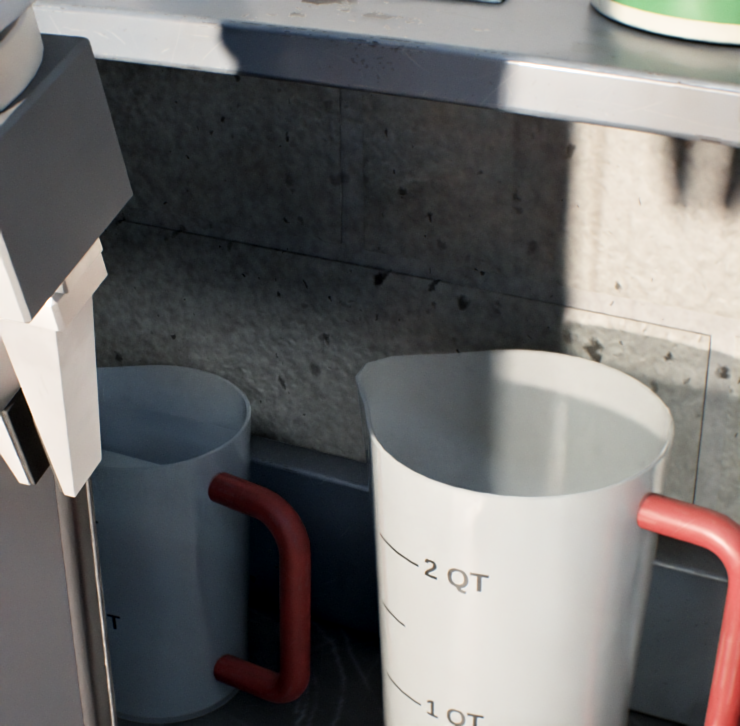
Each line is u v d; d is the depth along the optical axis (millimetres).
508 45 513
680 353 796
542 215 803
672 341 795
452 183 821
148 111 900
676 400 808
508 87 509
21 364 464
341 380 912
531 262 817
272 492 795
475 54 510
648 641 842
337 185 859
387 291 870
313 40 538
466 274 844
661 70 485
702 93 476
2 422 491
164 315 958
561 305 822
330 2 568
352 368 904
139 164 919
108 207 438
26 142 399
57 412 473
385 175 839
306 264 890
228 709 889
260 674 851
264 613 967
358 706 886
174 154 904
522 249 817
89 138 423
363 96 827
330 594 943
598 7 540
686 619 823
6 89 393
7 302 413
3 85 392
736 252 757
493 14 547
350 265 877
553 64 498
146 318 966
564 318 822
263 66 552
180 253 931
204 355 956
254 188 886
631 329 804
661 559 819
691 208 759
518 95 508
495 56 507
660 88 483
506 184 806
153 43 571
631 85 487
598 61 494
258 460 928
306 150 858
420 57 520
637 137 758
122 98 905
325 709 885
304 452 932
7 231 399
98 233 436
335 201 864
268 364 934
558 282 815
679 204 762
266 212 889
